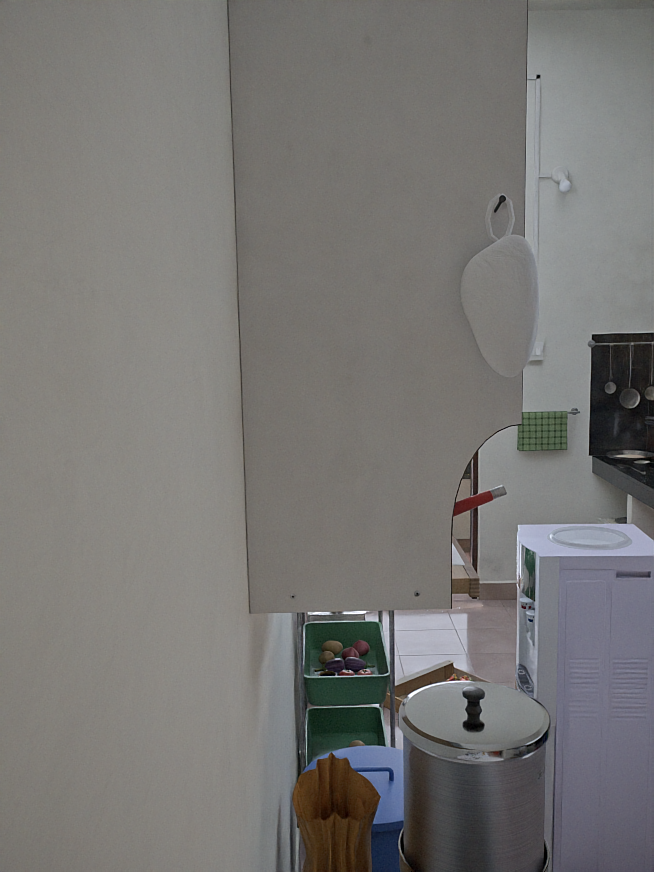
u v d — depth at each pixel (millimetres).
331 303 945
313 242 935
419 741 1417
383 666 2776
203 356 638
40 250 259
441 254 938
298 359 954
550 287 4469
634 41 4290
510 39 905
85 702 297
